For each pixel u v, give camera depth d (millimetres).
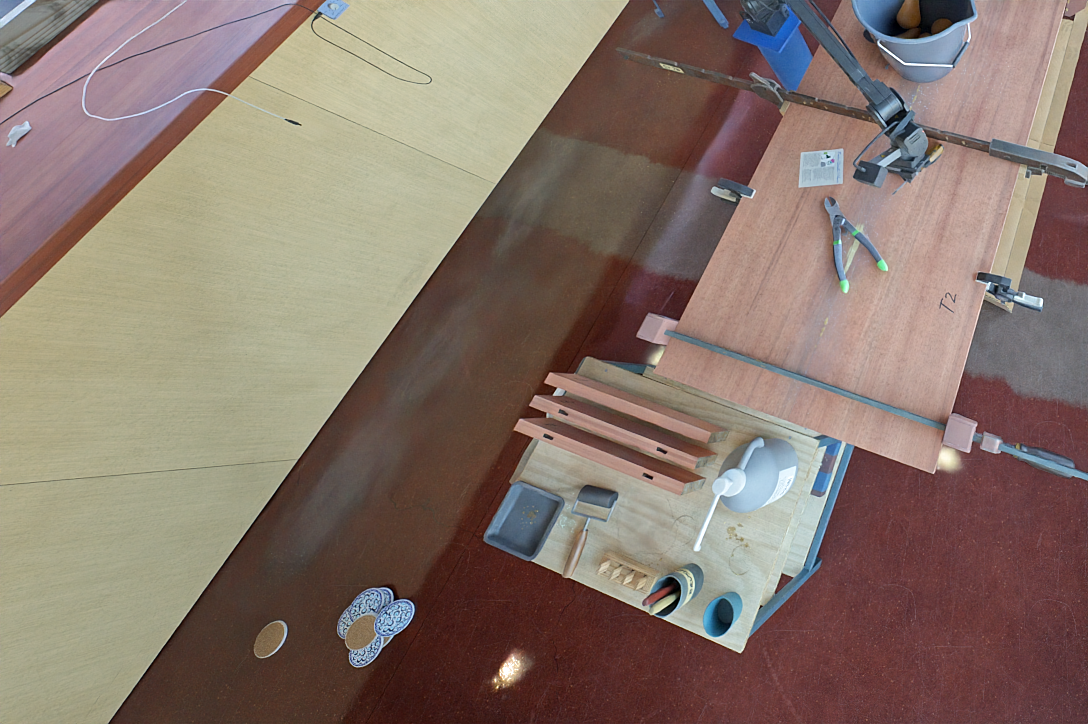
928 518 1972
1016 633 1821
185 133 1574
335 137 1989
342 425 2176
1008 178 1400
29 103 1587
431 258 2415
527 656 1839
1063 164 1357
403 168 2223
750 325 1261
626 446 1486
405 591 1930
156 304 1672
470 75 2382
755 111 2755
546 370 2241
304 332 2043
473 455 2113
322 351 2112
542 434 1389
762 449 1315
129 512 1726
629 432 1384
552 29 2697
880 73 1556
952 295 1275
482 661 1838
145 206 1605
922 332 1241
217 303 1800
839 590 1889
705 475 1449
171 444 1778
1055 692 1753
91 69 1635
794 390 1196
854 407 1177
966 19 1287
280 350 1988
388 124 2136
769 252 1336
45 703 1656
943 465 2043
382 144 2133
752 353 1233
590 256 2450
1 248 1388
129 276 1608
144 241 1619
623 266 2424
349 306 2161
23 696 1612
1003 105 1496
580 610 1889
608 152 2680
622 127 2741
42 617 1609
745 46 2938
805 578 1756
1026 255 2373
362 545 1995
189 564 1893
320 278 2049
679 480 1341
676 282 2384
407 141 2213
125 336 1629
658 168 2632
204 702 1816
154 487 1765
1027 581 1882
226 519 1959
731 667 1808
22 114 1571
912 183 1403
